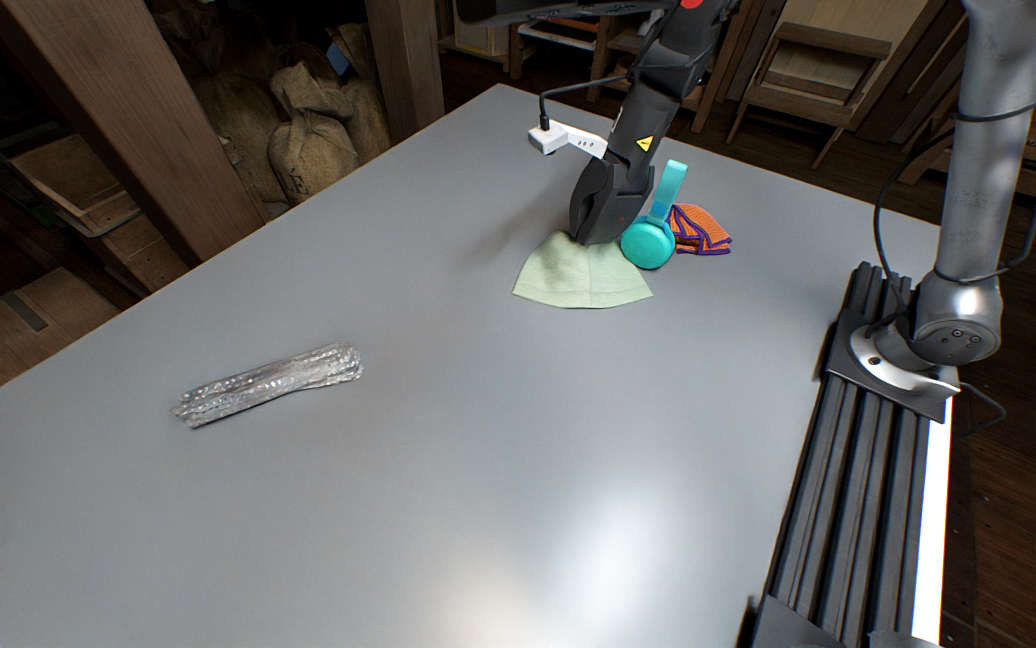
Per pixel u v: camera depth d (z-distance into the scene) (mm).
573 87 482
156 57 675
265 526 469
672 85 480
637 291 684
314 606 424
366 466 511
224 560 448
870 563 442
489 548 458
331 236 765
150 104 695
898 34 1971
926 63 2025
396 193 846
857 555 430
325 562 448
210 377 584
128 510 478
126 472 504
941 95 2109
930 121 2095
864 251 754
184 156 770
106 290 1618
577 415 554
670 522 475
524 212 813
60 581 435
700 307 670
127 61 648
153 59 673
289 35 1697
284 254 736
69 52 593
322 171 1462
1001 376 1419
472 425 544
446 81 2759
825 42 1960
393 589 434
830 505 459
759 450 528
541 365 601
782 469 513
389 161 916
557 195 847
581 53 2935
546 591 434
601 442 532
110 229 1167
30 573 440
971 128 373
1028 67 332
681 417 554
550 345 623
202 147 788
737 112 2508
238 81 1578
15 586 432
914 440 511
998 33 323
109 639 407
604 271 685
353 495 490
